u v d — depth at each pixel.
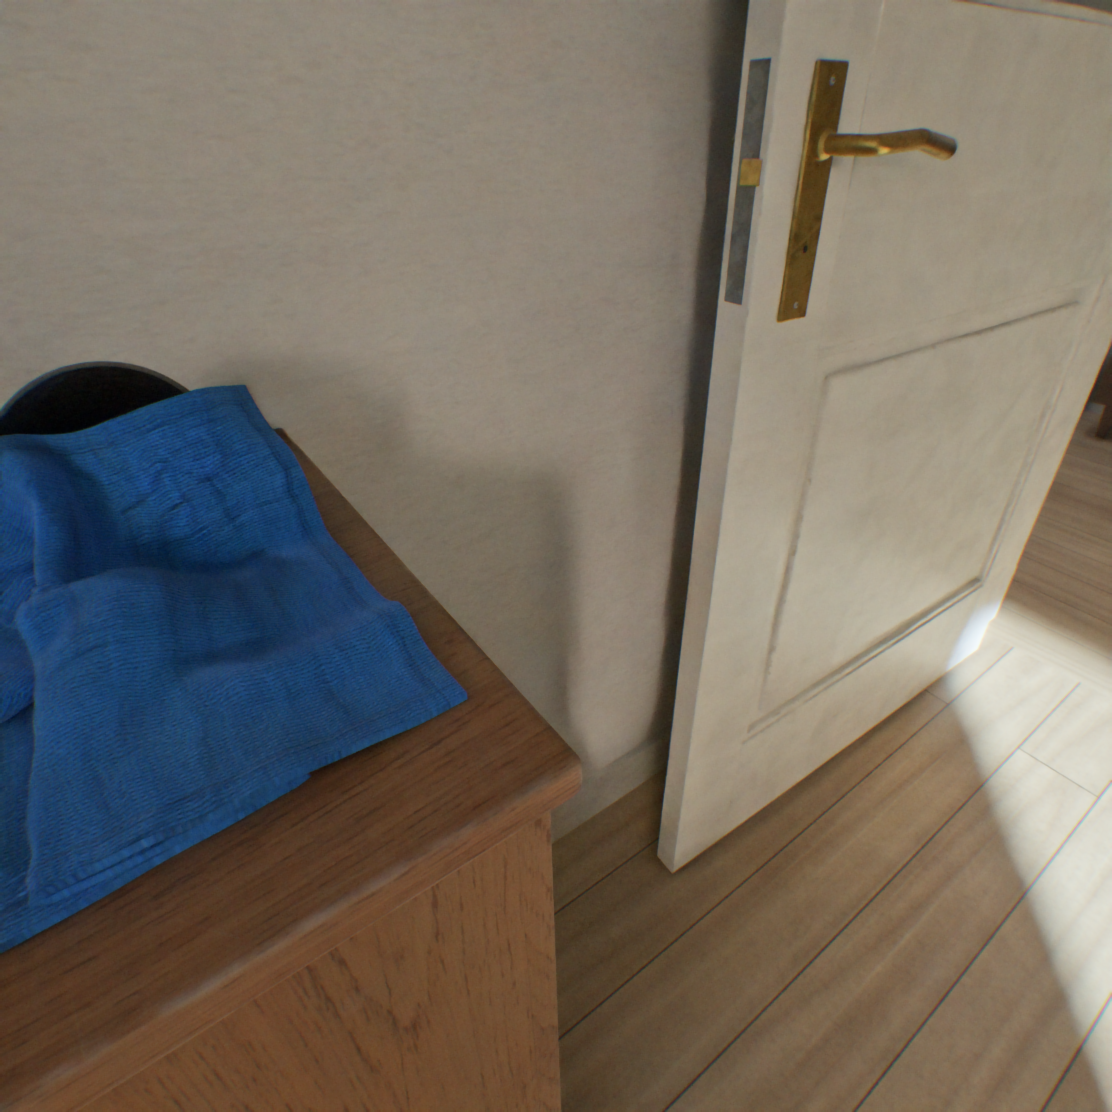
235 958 0.203
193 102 0.449
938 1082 0.854
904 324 0.760
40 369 0.463
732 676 0.900
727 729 0.964
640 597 1.014
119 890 0.222
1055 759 1.281
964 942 1.000
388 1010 0.284
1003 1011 0.921
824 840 1.149
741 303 0.609
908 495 0.977
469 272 0.625
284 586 0.357
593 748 1.123
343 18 0.479
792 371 0.681
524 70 0.572
